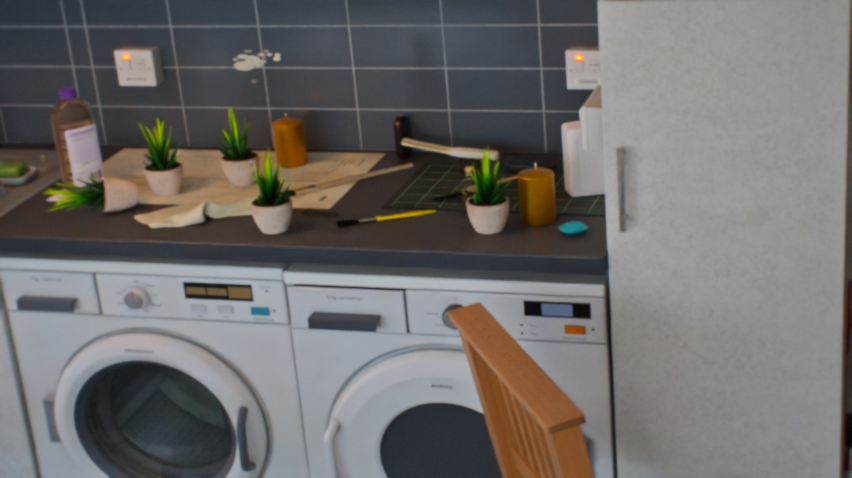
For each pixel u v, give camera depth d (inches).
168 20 145.33
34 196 139.17
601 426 123.18
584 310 119.21
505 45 137.62
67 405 134.83
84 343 134.04
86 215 133.39
